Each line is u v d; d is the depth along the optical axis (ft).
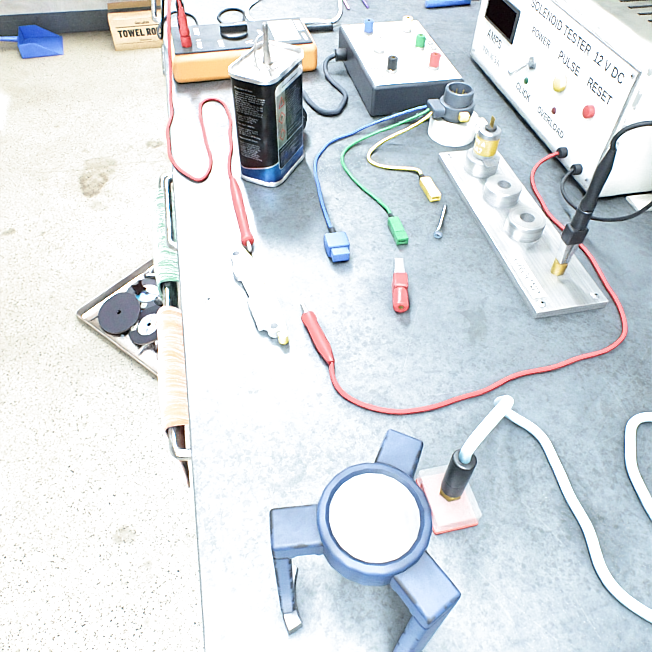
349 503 0.767
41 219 6.241
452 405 1.299
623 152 1.679
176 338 2.368
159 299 5.345
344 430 1.249
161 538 3.998
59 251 5.911
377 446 1.226
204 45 2.222
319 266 1.591
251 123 1.673
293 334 1.426
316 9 2.792
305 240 1.661
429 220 1.736
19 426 4.553
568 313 1.496
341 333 1.432
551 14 1.846
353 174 1.885
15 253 5.874
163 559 3.905
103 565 3.869
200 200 1.773
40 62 8.668
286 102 1.679
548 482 1.181
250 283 1.514
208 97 2.197
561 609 1.020
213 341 1.405
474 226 1.723
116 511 4.117
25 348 5.069
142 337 5.100
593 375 1.365
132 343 5.133
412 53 2.225
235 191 1.753
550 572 1.062
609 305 1.519
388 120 2.118
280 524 0.752
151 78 8.421
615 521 1.129
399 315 1.477
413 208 1.773
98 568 3.855
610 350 1.410
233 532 1.096
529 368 1.374
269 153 1.732
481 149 1.791
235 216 1.726
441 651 0.972
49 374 4.891
